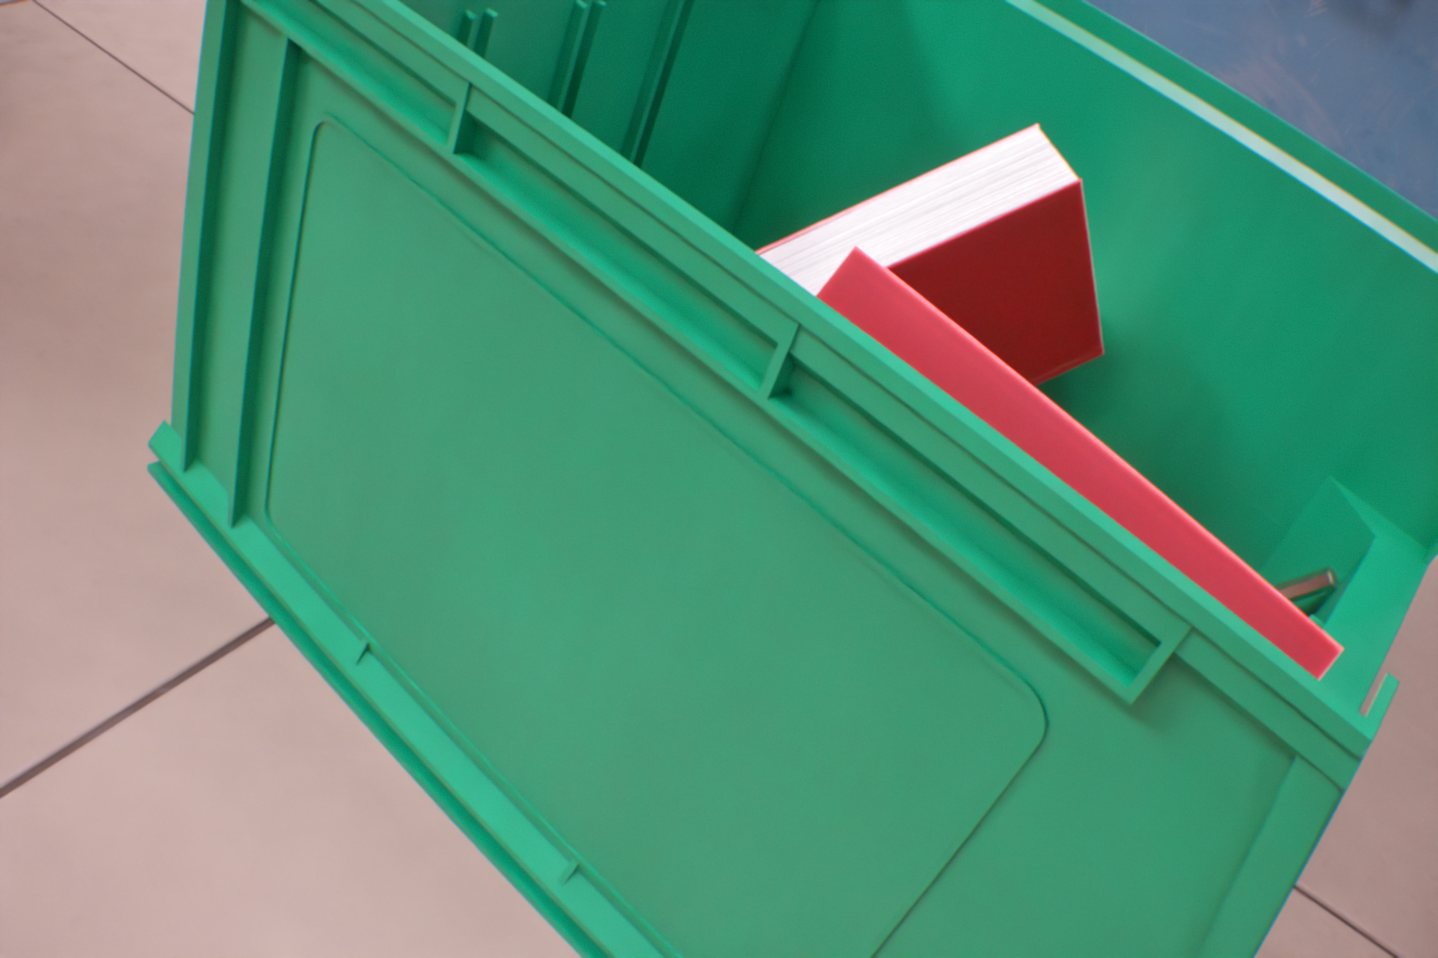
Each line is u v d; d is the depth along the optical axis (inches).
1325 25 41.83
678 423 13.52
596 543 15.03
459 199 14.66
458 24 20.84
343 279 16.72
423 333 15.93
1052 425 14.89
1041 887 12.31
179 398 21.16
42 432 22.10
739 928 15.70
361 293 16.55
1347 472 24.18
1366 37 41.18
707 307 12.74
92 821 16.84
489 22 21.10
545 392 14.75
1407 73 40.86
